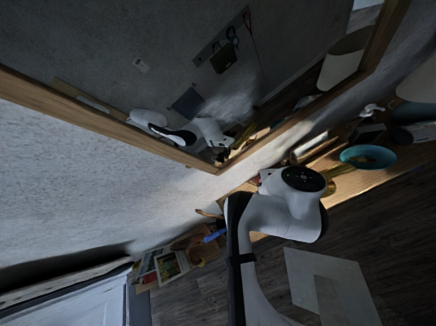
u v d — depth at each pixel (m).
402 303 0.709
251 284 0.147
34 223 0.343
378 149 0.476
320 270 0.914
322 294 0.712
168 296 1.439
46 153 0.220
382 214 0.884
